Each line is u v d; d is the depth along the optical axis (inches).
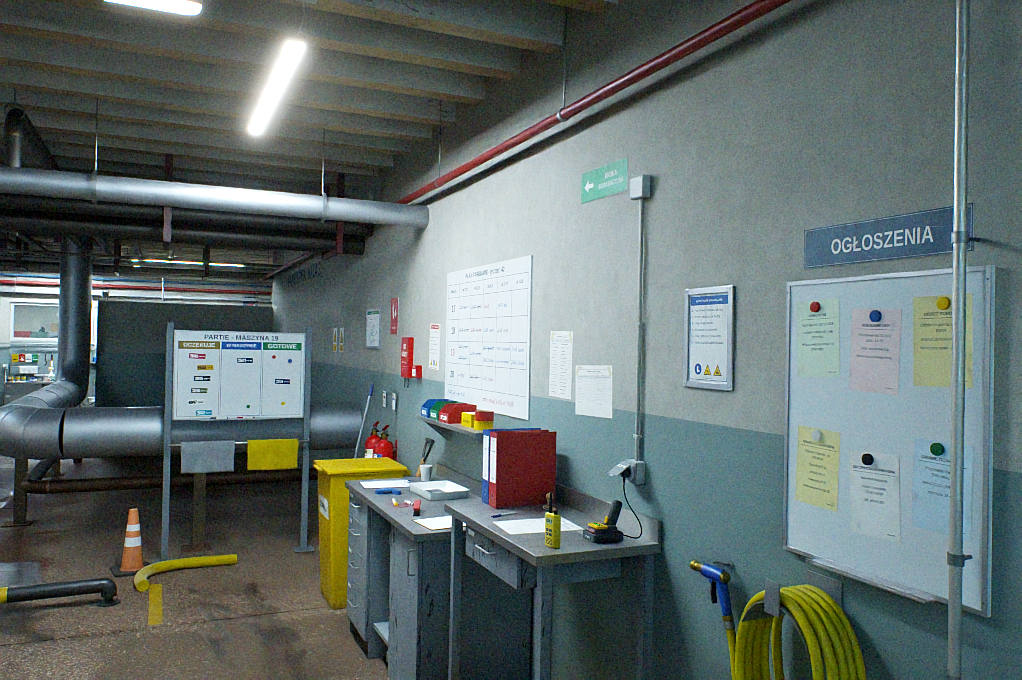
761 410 92.20
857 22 80.77
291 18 138.34
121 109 193.14
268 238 258.29
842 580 80.83
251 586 217.04
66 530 274.88
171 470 402.45
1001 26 66.86
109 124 208.59
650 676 109.19
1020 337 64.77
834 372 81.78
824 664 82.72
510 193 159.74
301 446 263.51
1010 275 65.65
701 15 104.27
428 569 137.15
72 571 227.45
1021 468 64.44
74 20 140.71
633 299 117.55
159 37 146.50
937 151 72.10
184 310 462.55
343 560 200.00
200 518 253.60
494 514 125.69
